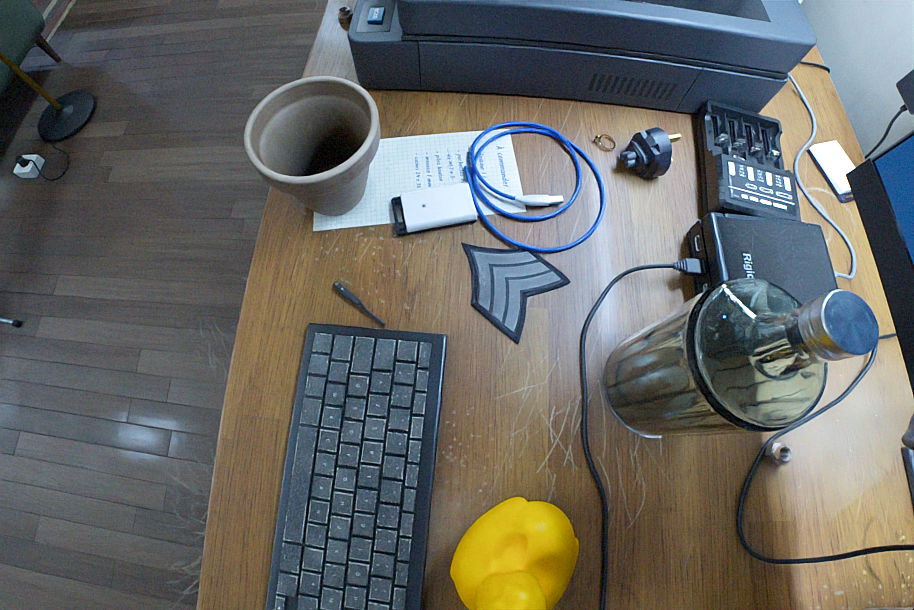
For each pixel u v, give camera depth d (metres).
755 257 0.339
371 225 0.405
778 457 0.314
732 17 0.348
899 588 0.289
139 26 1.603
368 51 0.407
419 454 0.322
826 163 0.419
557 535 0.265
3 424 1.042
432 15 0.365
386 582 0.291
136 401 1.069
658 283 0.383
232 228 1.242
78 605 0.891
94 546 0.940
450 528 0.317
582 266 0.389
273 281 0.387
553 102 0.456
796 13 0.353
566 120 0.447
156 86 1.466
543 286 0.382
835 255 0.393
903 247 0.220
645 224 0.404
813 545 0.303
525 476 0.330
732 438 0.335
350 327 0.363
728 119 0.430
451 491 0.327
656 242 0.397
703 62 0.381
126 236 1.242
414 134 0.441
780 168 0.403
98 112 1.433
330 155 0.411
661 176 0.423
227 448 0.337
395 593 0.288
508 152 0.432
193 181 1.305
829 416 0.339
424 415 0.335
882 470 0.321
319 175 0.307
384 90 0.463
